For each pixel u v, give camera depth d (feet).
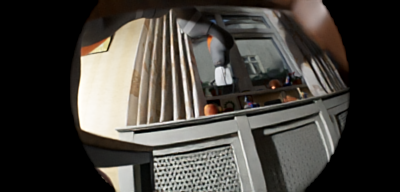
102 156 0.454
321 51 3.363
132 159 0.720
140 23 3.972
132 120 2.042
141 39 2.893
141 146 0.885
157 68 2.738
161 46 3.120
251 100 2.518
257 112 1.974
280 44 4.853
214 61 2.314
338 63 3.229
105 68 3.001
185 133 1.696
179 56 2.992
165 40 2.875
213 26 2.028
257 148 1.731
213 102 2.584
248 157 1.610
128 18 1.401
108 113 2.467
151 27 3.114
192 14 1.921
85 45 1.054
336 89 2.635
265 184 1.453
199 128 1.746
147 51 2.685
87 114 2.386
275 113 1.958
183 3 0.376
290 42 3.396
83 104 2.477
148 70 2.629
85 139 0.369
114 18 1.262
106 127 2.324
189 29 2.036
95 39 1.130
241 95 2.855
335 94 2.244
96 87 2.720
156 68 2.569
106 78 2.864
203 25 2.003
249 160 1.592
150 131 1.839
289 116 1.952
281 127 1.911
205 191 1.452
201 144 1.699
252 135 1.761
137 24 3.938
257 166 1.560
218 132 1.742
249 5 0.418
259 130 1.863
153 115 2.059
